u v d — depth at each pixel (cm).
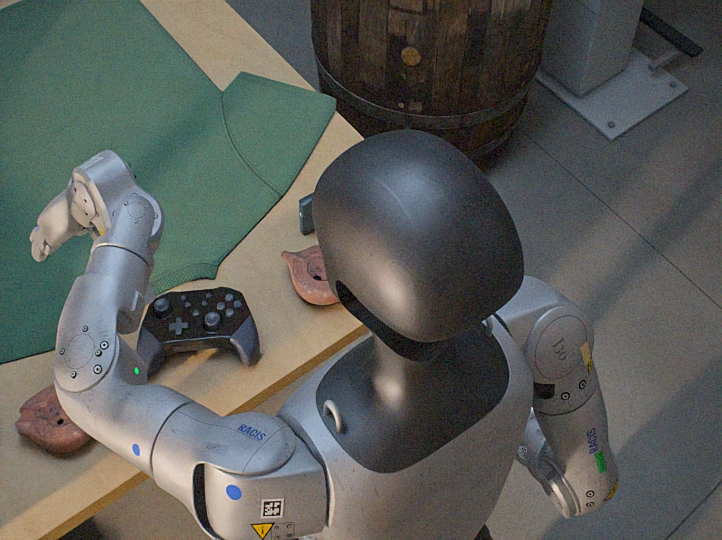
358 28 200.7
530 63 216.1
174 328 100.5
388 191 50.4
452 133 218.4
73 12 144.0
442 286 49.0
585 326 71.1
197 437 61.9
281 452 60.7
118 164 78.3
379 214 50.2
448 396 61.7
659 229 230.7
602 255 224.2
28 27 141.2
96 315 71.1
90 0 146.3
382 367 61.2
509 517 178.5
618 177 242.5
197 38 140.8
